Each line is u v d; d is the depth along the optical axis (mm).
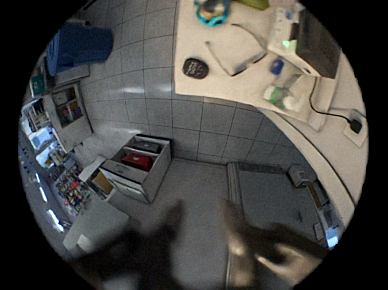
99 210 645
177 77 313
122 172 943
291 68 202
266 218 834
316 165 216
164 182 1385
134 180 872
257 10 118
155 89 1196
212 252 684
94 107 1512
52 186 2369
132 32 740
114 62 995
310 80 192
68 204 2096
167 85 1148
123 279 293
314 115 236
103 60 911
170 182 1396
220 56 251
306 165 1377
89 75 1111
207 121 1336
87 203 647
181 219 71
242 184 1257
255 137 1324
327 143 178
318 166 205
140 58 967
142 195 956
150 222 908
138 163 1148
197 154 1691
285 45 144
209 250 704
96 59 780
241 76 274
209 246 741
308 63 123
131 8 492
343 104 93
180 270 515
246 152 1495
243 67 256
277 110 303
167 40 820
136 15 581
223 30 197
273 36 143
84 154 2959
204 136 1474
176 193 1264
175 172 1551
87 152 2735
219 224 947
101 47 685
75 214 1923
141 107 1376
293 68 199
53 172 2950
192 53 259
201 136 1483
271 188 1171
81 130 1544
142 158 1260
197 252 687
